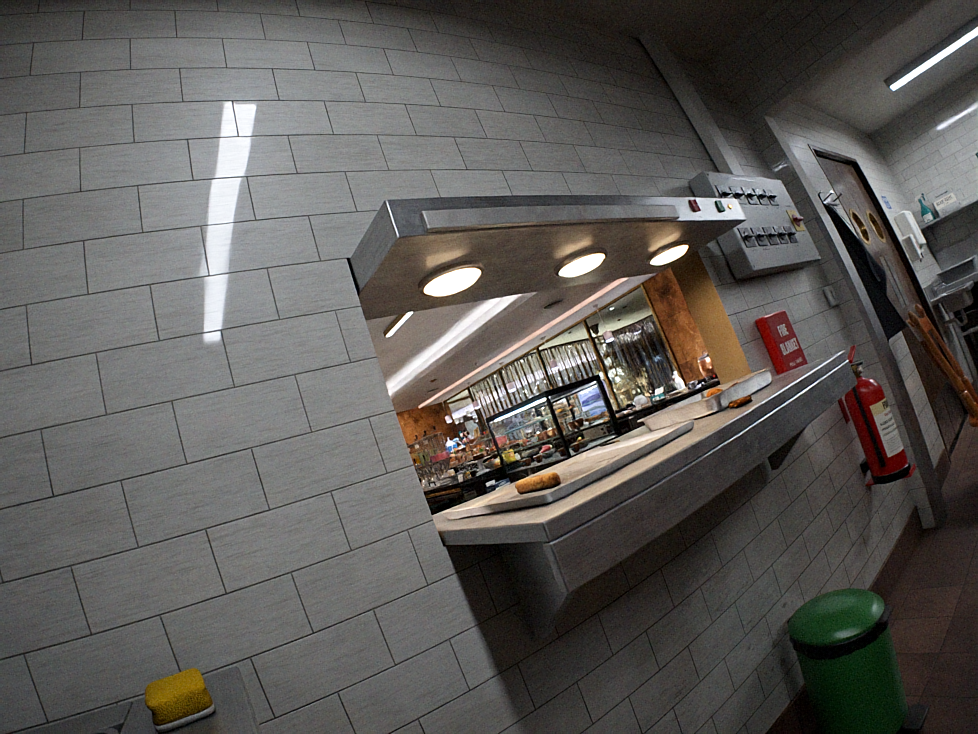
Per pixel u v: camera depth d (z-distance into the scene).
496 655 0.812
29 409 0.601
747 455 0.849
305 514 0.755
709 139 1.824
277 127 0.972
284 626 0.678
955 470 2.181
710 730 0.955
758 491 1.301
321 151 1.004
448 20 1.379
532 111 1.394
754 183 1.791
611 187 1.439
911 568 1.589
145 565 0.616
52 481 0.589
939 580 1.410
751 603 1.147
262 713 0.613
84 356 0.666
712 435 0.818
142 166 0.805
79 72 0.790
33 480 0.575
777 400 0.958
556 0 1.641
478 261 0.994
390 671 0.723
